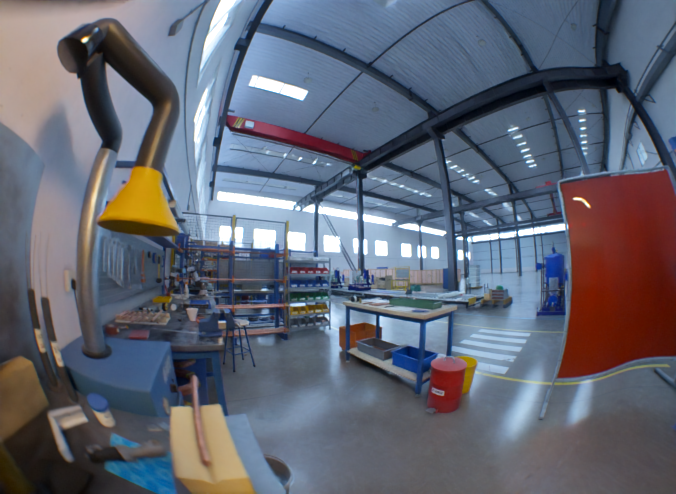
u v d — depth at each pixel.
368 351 2.405
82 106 0.212
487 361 2.085
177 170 2.849
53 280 0.259
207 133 6.409
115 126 0.388
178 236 3.354
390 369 1.958
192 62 1.618
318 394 1.764
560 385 0.982
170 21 0.475
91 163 0.520
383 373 2.188
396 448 0.994
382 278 14.117
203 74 2.513
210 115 5.771
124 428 0.177
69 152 0.272
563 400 0.741
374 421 1.328
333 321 4.974
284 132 12.287
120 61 0.161
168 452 0.196
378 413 1.433
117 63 0.156
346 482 0.722
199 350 0.810
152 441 0.175
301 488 0.659
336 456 0.956
